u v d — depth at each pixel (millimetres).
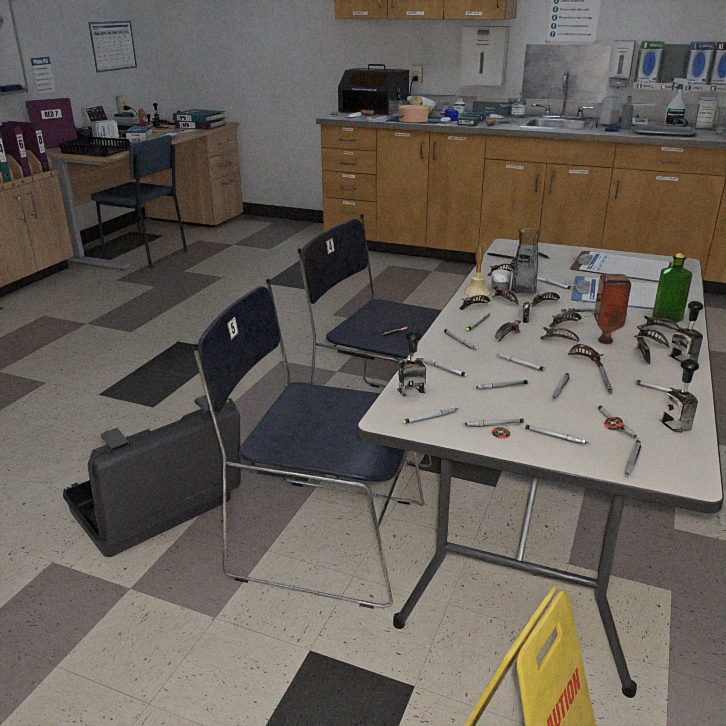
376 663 1920
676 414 1550
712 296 4251
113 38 5167
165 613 2080
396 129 4533
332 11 4962
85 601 2124
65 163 4557
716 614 2065
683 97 4369
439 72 4860
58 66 4757
